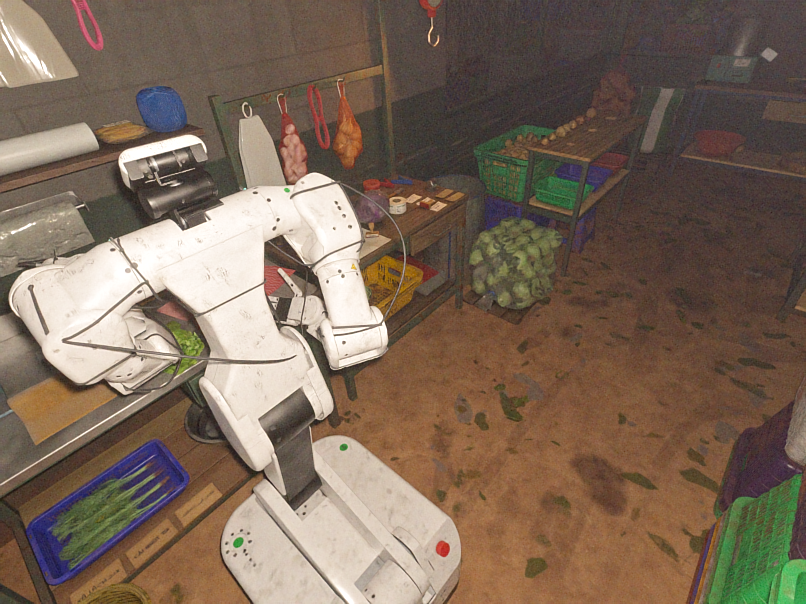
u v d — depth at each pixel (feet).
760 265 9.279
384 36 6.583
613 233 10.647
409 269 7.574
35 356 4.270
